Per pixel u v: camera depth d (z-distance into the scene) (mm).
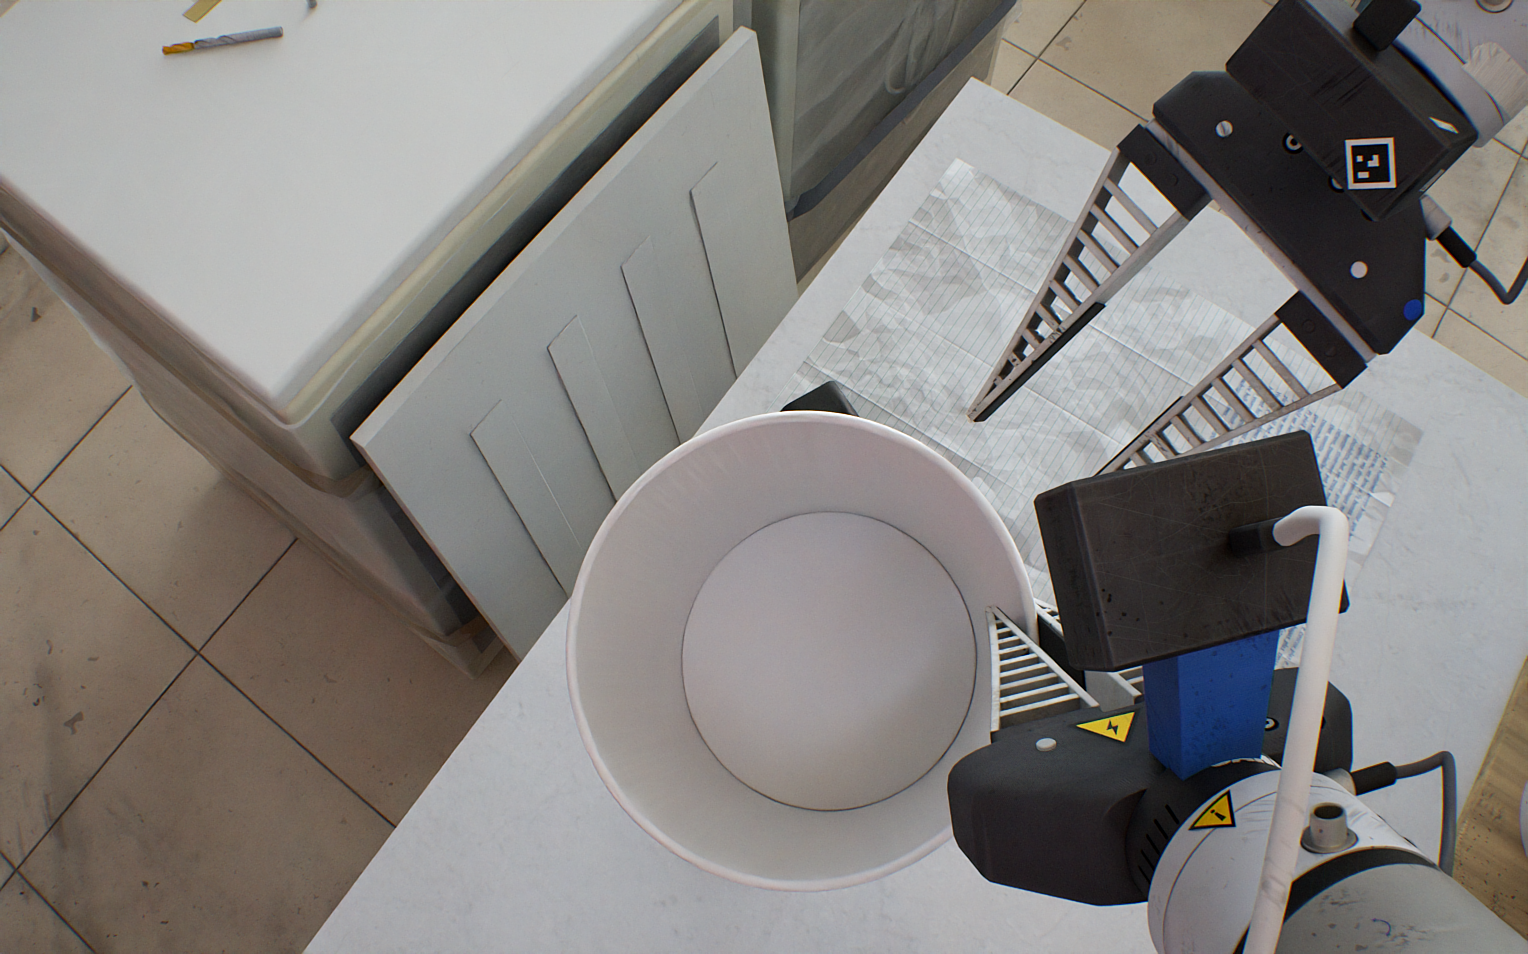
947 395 941
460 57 1111
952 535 564
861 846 526
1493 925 233
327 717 1748
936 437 928
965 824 365
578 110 1125
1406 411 934
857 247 992
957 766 373
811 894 807
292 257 1032
